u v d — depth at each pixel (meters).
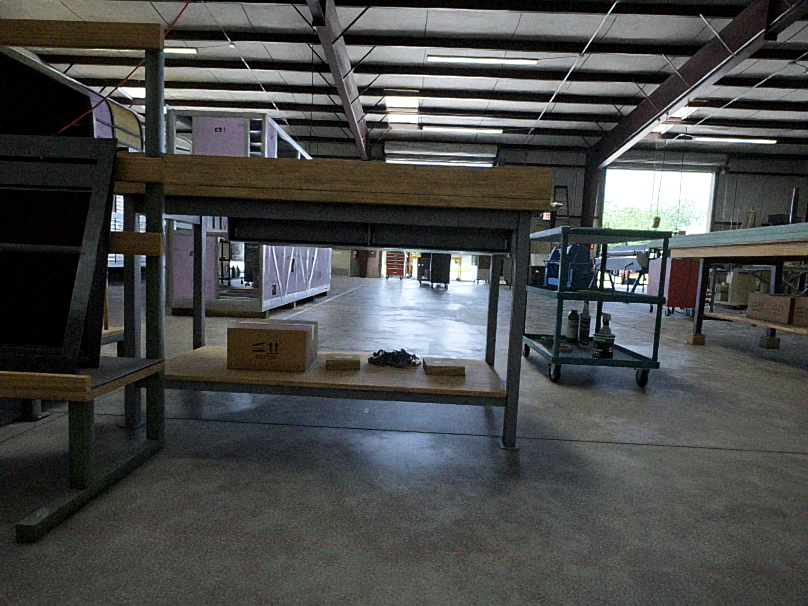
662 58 10.674
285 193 1.600
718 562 1.078
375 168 1.583
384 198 1.591
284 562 1.009
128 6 9.696
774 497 1.409
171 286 4.678
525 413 2.108
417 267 16.409
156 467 1.423
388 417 1.971
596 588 0.971
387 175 1.584
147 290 1.488
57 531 1.082
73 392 1.149
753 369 3.346
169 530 1.105
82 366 1.360
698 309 4.367
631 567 1.045
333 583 0.951
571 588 0.968
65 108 9.933
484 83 12.306
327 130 16.106
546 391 2.499
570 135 15.155
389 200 1.591
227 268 9.470
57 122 10.513
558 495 1.361
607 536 1.163
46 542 1.040
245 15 9.817
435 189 1.583
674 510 1.305
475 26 9.812
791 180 16.643
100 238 1.380
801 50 10.171
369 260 17.195
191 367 1.834
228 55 11.511
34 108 9.748
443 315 5.895
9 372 1.158
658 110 11.533
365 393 1.703
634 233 2.465
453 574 0.995
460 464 1.541
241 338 1.824
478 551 1.078
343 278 15.466
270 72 12.237
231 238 1.734
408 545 1.089
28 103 9.333
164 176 1.609
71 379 1.147
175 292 4.682
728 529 1.220
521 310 1.650
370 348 3.485
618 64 10.986
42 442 1.566
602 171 16.815
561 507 1.294
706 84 9.834
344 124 14.203
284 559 1.019
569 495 1.364
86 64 11.955
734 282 9.240
